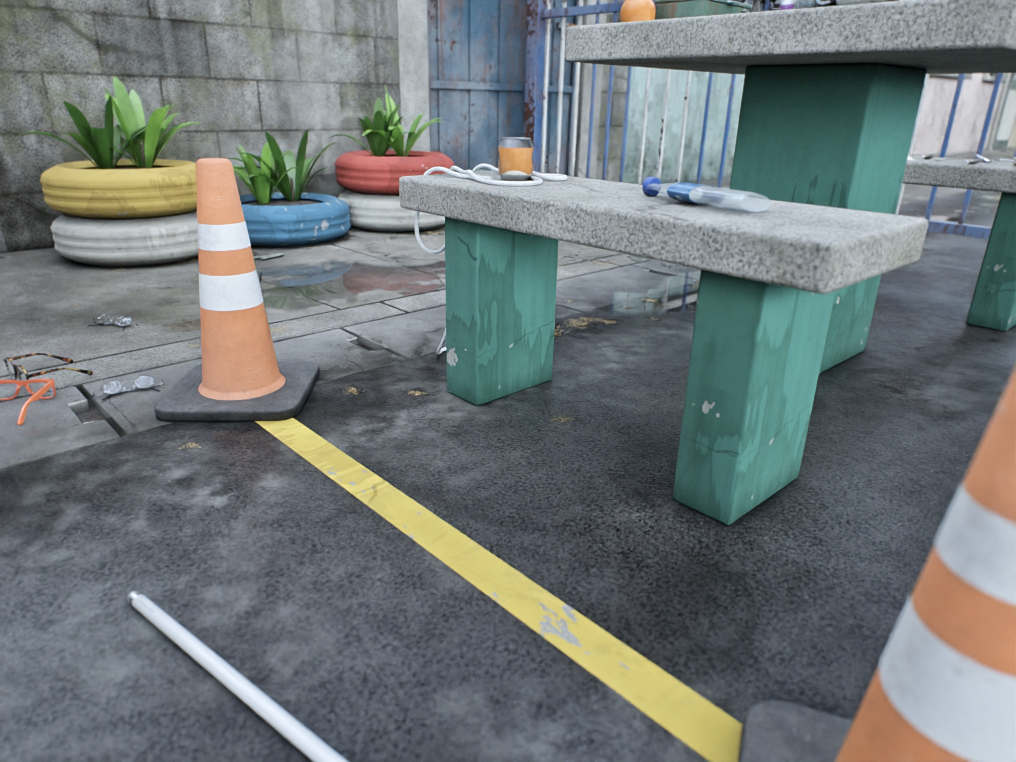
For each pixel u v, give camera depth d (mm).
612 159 4821
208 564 909
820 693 729
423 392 1455
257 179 2887
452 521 1013
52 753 645
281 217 2729
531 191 1152
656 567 921
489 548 953
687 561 935
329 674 740
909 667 463
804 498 1091
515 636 798
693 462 1029
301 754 649
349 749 655
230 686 709
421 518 1017
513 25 3990
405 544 958
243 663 752
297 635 793
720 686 735
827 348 1578
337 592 863
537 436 1274
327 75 3279
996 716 422
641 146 3646
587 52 1485
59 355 1617
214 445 1217
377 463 1169
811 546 972
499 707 704
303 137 2889
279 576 889
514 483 1116
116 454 1180
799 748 640
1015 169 1794
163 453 1187
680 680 742
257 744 659
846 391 1505
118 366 1559
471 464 1172
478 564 919
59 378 1487
